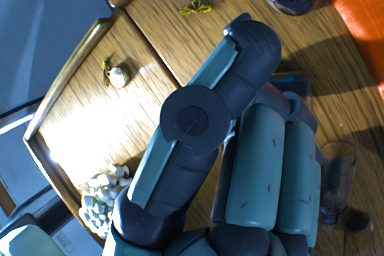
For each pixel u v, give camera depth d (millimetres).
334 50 213
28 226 396
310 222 76
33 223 555
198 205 347
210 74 62
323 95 232
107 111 353
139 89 317
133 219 68
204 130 62
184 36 269
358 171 240
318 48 219
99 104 354
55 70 549
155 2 267
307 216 75
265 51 58
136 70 309
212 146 63
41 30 547
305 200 76
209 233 66
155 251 69
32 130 432
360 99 217
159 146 65
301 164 80
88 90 354
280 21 225
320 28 211
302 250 69
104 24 284
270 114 76
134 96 324
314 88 234
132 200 70
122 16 290
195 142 63
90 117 372
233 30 60
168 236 70
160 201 67
